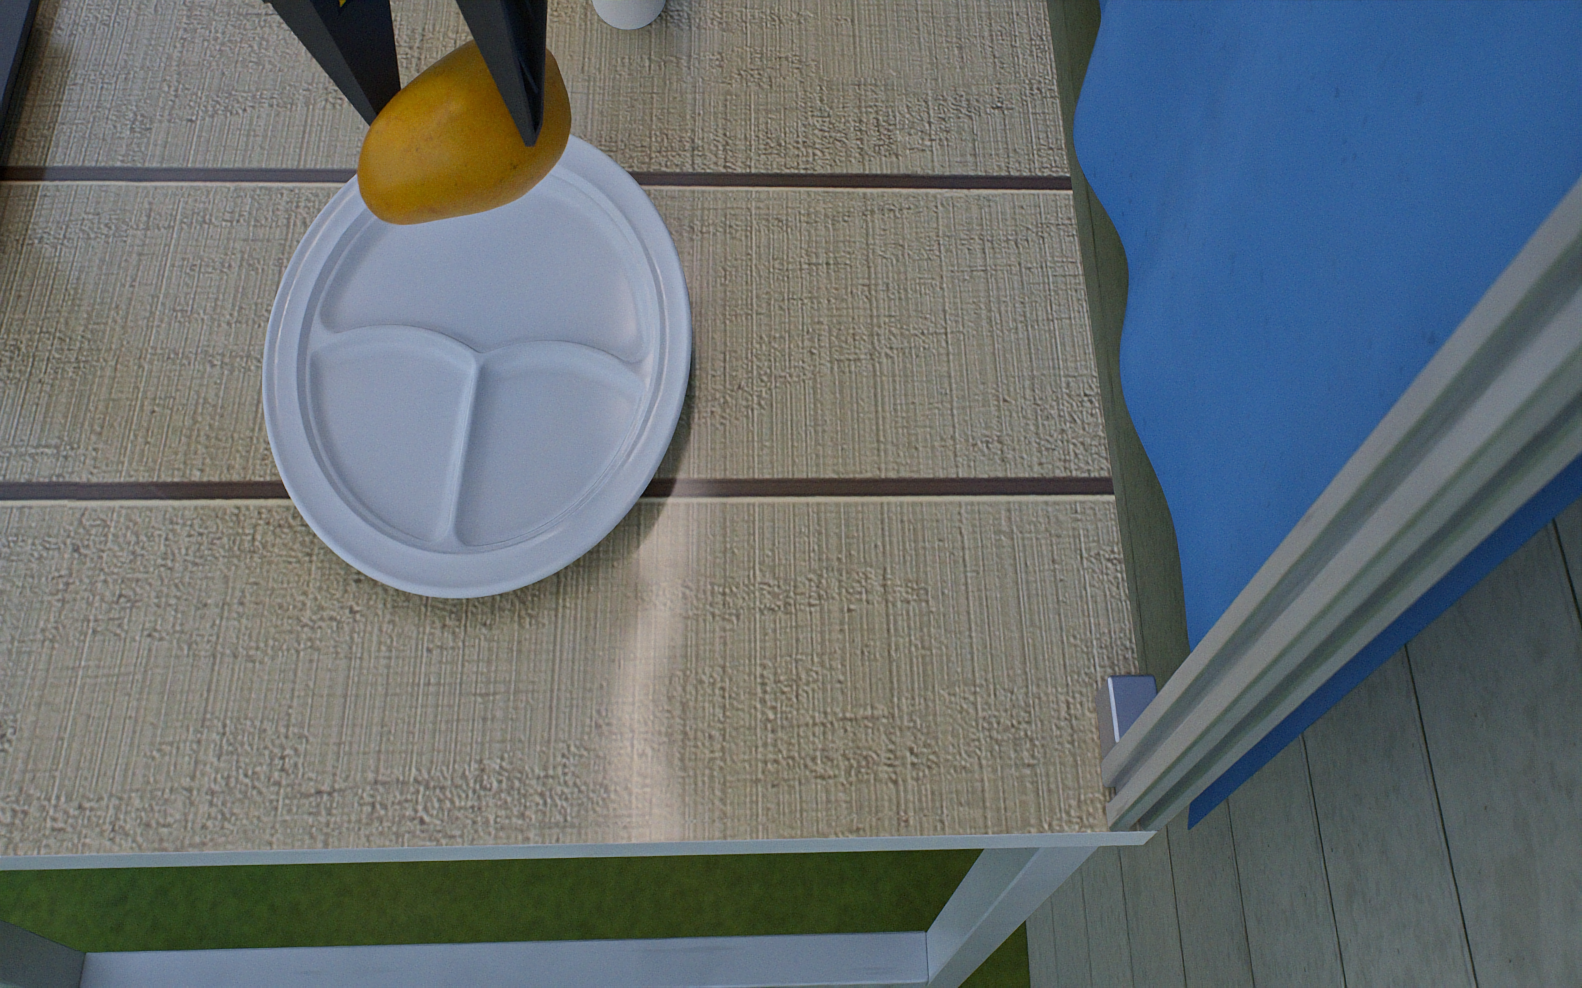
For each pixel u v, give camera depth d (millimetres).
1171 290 625
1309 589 393
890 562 654
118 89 754
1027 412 693
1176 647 859
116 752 598
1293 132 497
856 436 682
